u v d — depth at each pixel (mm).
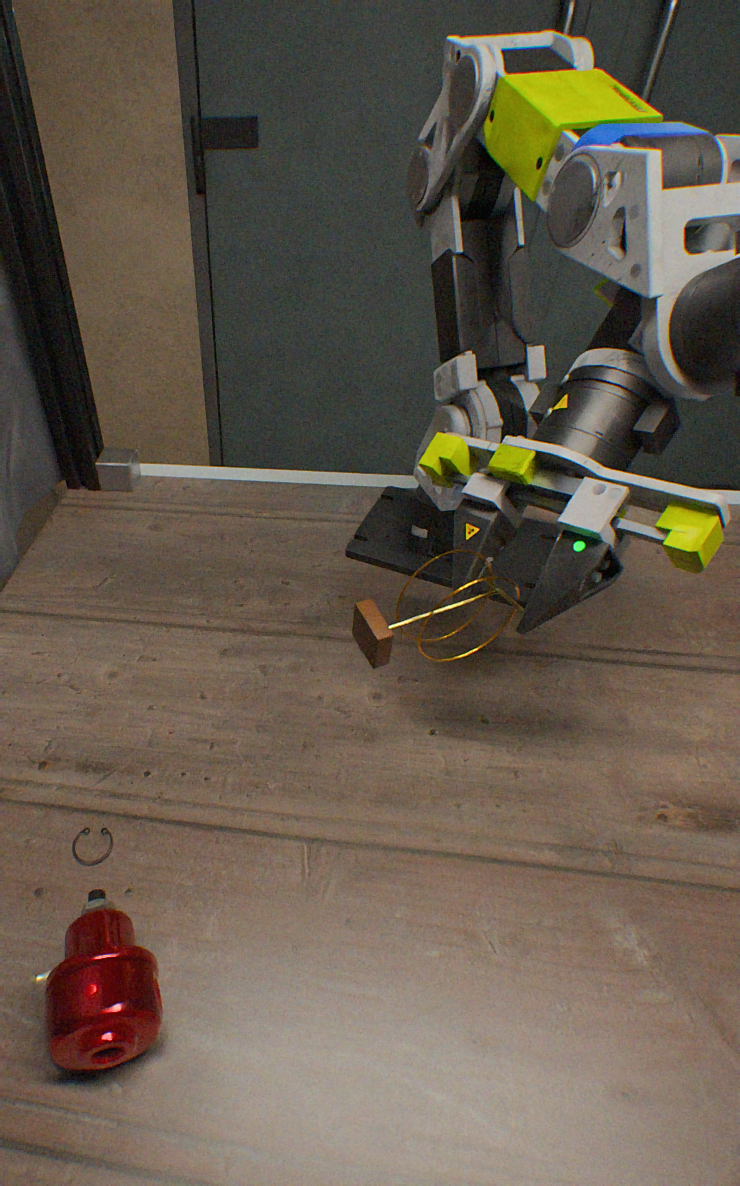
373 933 363
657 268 297
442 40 1098
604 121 350
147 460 1755
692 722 460
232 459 1721
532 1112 301
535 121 363
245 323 1468
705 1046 318
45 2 1126
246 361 1529
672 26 1012
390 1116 302
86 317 1502
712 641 516
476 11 1069
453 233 474
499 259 480
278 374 1542
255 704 487
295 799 427
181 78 1176
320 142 1217
